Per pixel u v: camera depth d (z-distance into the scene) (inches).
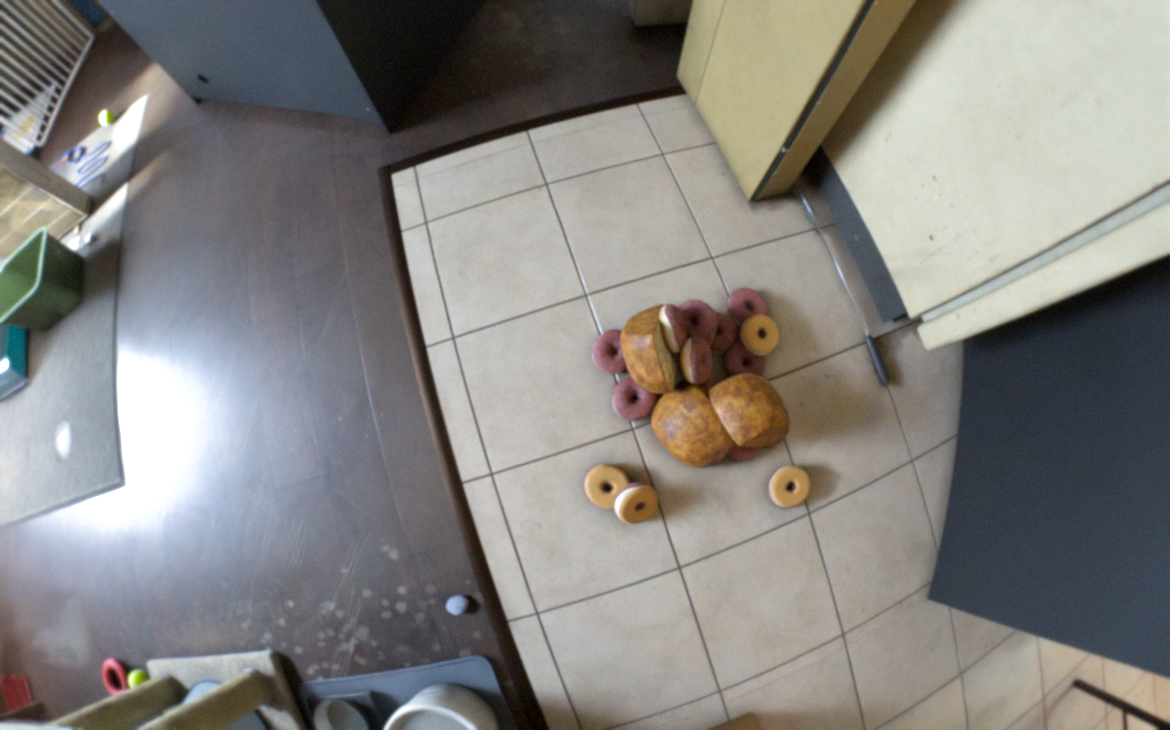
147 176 44.72
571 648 32.96
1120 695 27.19
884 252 34.62
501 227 41.06
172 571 33.80
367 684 31.85
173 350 39.00
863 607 32.92
